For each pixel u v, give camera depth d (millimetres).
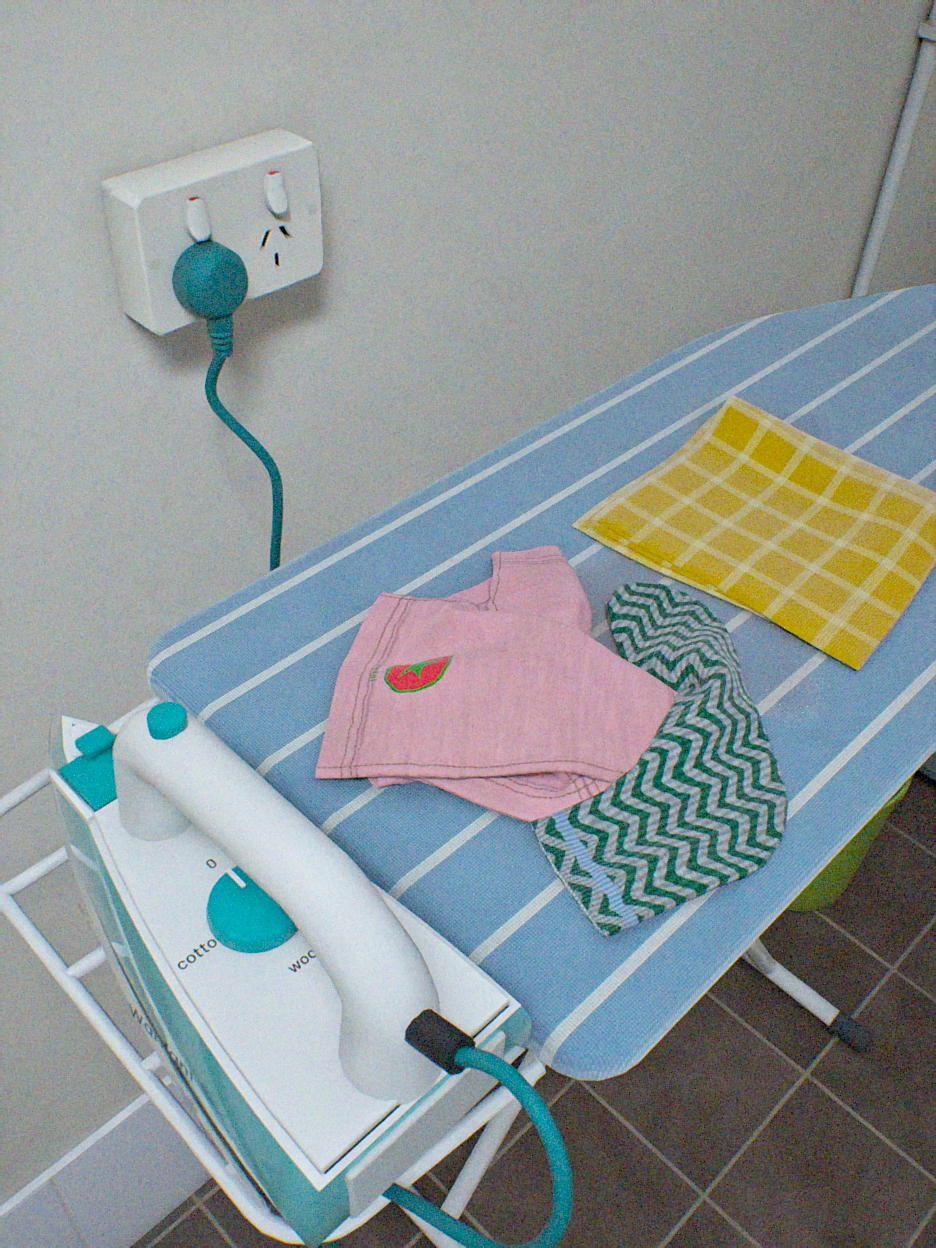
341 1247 1227
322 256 667
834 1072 1391
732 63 912
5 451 623
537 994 503
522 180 807
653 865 544
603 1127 1332
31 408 620
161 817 482
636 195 912
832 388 873
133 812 481
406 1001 390
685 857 547
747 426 798
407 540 723
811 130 1051
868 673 654
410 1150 437
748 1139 1329
